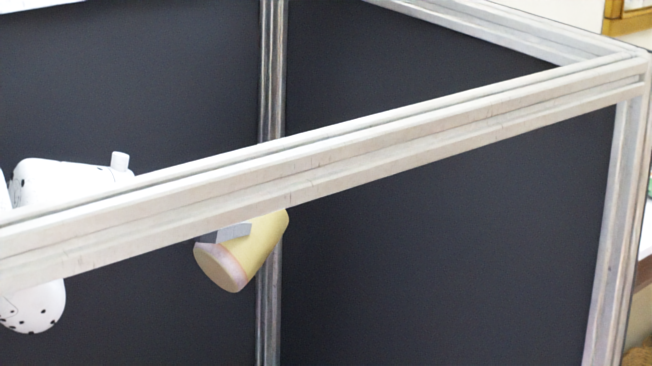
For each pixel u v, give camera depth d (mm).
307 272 1403
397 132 666
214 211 579
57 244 519
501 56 1049
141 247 549
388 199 1236
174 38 1258
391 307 1268
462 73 1099
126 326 1324
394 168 673
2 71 1108
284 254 1441
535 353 1081
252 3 1327
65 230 512
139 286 1322
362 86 1239
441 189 1158
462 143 716
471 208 1124
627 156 906
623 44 914
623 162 918
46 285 979
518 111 764
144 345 1354
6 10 918
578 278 1015
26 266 504
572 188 1002
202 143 1332
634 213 931
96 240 535
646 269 2144
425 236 1194
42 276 510
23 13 1107
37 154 1167
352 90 1256
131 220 539
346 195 1302
